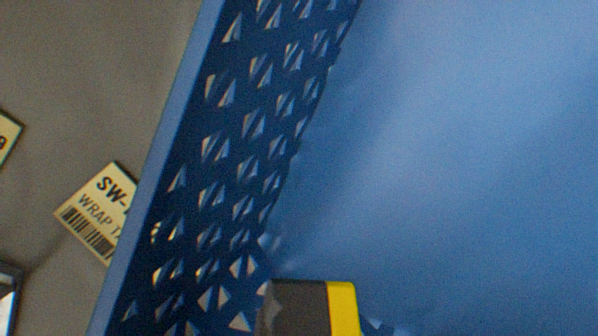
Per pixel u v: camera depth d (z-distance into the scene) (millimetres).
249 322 247
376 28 245
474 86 252
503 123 256
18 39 250
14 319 284
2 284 273
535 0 243
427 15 244
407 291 276
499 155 260
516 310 280
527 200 266
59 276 279
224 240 221
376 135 257
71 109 258
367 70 249
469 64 250
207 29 137
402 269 273
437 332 282
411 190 264
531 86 252
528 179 263
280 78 197
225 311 240
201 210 186
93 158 264
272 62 185
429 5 243
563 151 260
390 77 250
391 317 280
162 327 201
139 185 146
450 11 244
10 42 250
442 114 255
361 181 262
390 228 268
